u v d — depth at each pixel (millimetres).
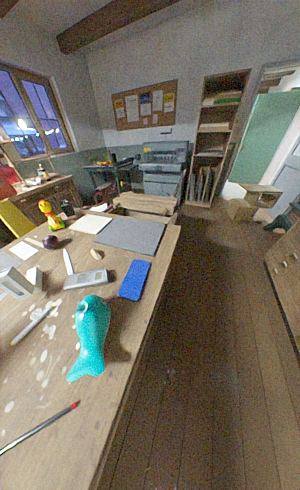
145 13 1293
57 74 1798
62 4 1262
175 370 792
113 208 1246
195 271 1404
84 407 212
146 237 578
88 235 635
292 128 2573
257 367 766
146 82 2059
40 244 601
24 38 1384
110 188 1391
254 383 712
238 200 2035
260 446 546
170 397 699
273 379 716
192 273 1387
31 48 1464
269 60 1453
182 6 1380
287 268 1010
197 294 1198
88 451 176
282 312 984
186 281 1316
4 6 1089
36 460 170
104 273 422
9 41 1289
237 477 492
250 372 752
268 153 2994
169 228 640
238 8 1299
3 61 1332
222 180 2667
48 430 192
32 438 186
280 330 909
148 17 1497
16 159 1647
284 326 926
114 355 271
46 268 481
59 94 1908
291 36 1287
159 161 2260
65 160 2306
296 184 1707
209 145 2333
